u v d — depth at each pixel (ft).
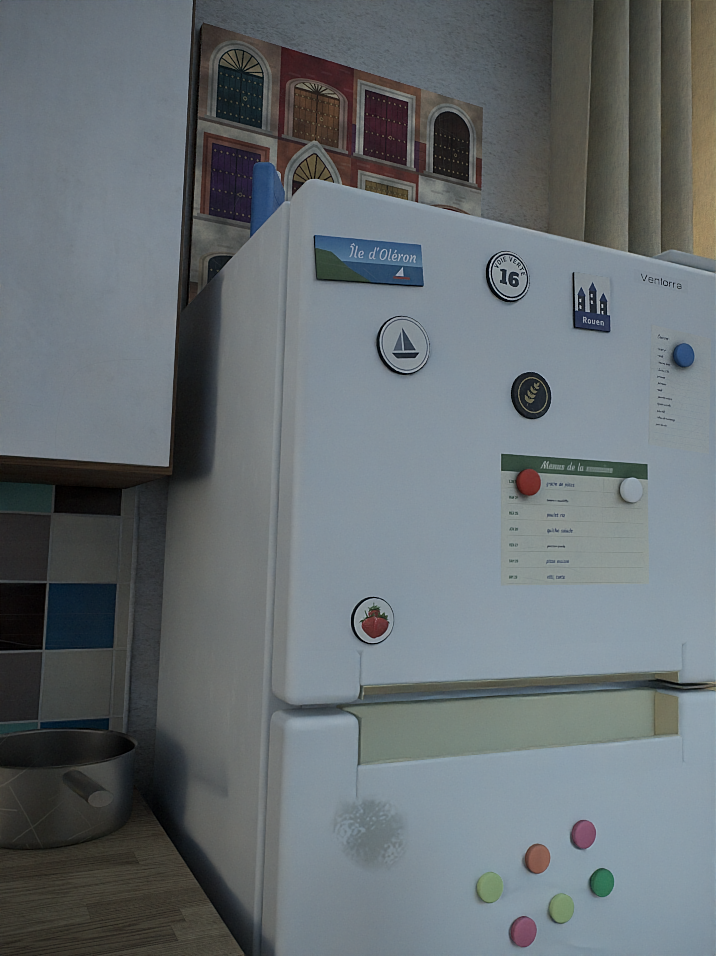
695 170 5.204
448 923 2.559
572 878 2.771
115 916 2.495
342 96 4.827
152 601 4.232
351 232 2.570
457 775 2.608
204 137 4.448
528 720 2.886
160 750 3.839
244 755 2.711
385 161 4.923
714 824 3.062
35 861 2.899
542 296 2.877
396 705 2.672
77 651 4.048
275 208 3.538
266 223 2.869
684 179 4.943
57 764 3.628
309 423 2.468
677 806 2.990
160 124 3.238
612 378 2.990
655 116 4.856
